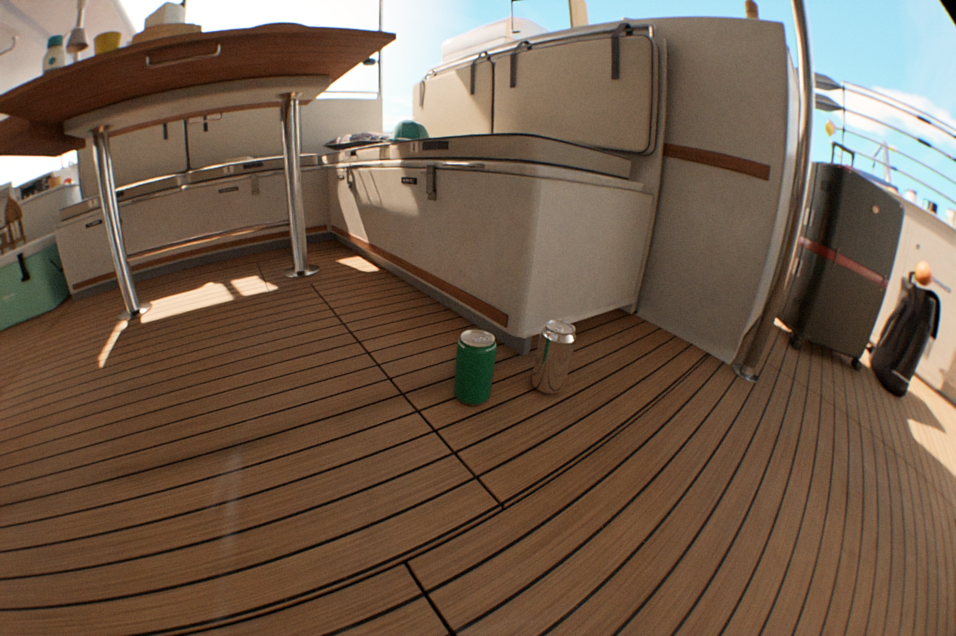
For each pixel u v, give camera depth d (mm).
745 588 249
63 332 885
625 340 825
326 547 370
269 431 543
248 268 1376
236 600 294
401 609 307
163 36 415
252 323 900
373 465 490
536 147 570
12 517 277
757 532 312
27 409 511
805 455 407
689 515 371
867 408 468
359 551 369
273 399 617
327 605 306
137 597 263
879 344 608
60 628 182
